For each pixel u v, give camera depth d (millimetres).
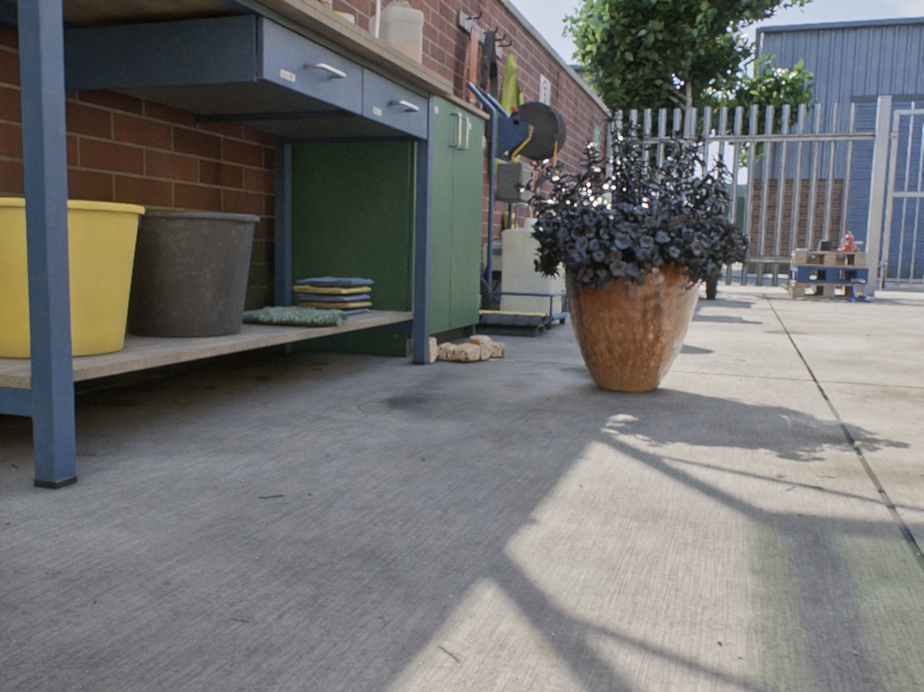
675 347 2129
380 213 2709
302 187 2791
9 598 824
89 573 891
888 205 8056
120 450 1422
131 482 1233
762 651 751
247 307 2621
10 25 1667
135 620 782
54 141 1148
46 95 1130
